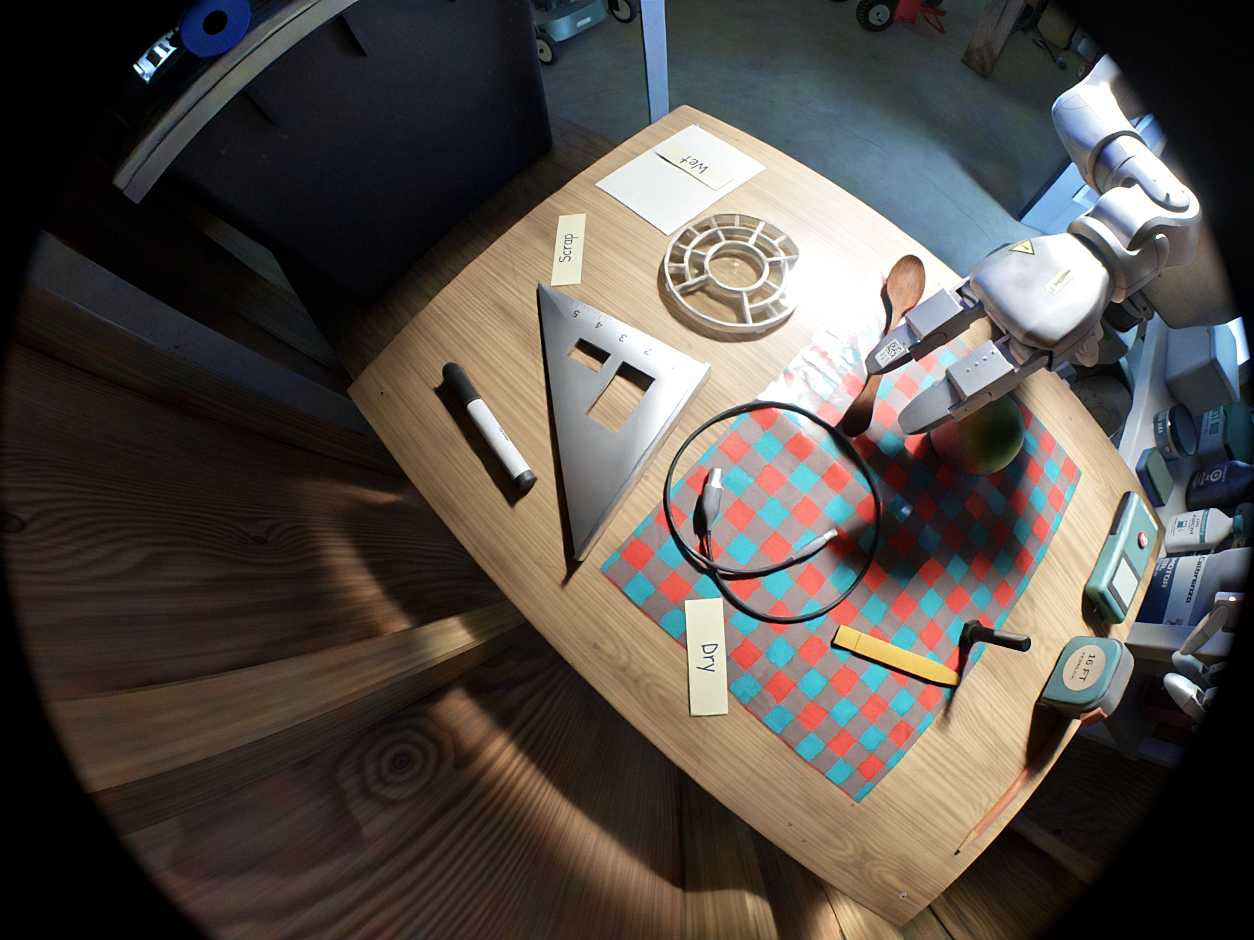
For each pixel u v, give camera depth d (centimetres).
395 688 25.2
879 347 26.5
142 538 19.9
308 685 17.7
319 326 54.3
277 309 67.6
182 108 15.7
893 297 32.6
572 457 32.2
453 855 22.5
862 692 27.1
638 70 149.5
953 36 146.7
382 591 45.0
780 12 156.4
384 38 25.8
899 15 131.2
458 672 40.7
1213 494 32.1
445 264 53.2
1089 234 14.2
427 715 34.3
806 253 34.9
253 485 37.3
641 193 38.1
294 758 18.3
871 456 30.6
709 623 29.5
